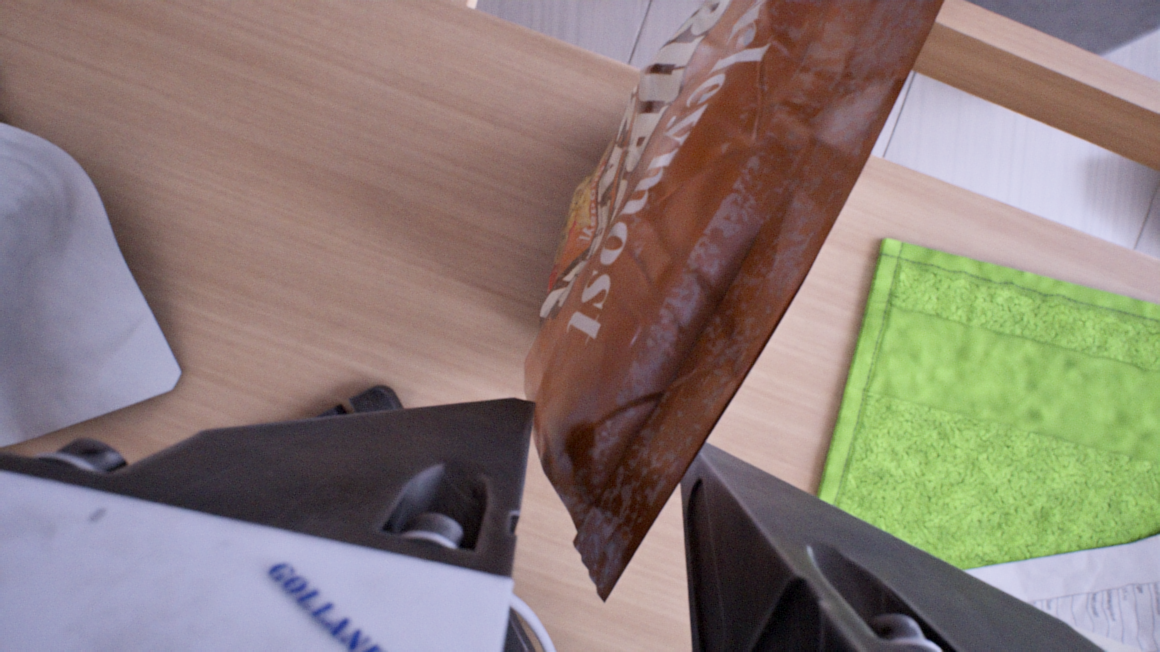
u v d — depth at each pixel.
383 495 0.055
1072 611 0.303
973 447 0.301
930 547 0.303
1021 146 1.040
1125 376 0.299
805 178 0.093
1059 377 0.299
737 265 0.098
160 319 0.302
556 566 0.307
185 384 0.303
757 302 0.088
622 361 0.101
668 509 0.306
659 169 0.112
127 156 0.299
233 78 0.297
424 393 0.304
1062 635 0.062
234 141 0.298
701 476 0.097
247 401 0.304
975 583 0.071
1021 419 0.300
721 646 0.076
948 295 0.297
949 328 0.298
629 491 0.092
